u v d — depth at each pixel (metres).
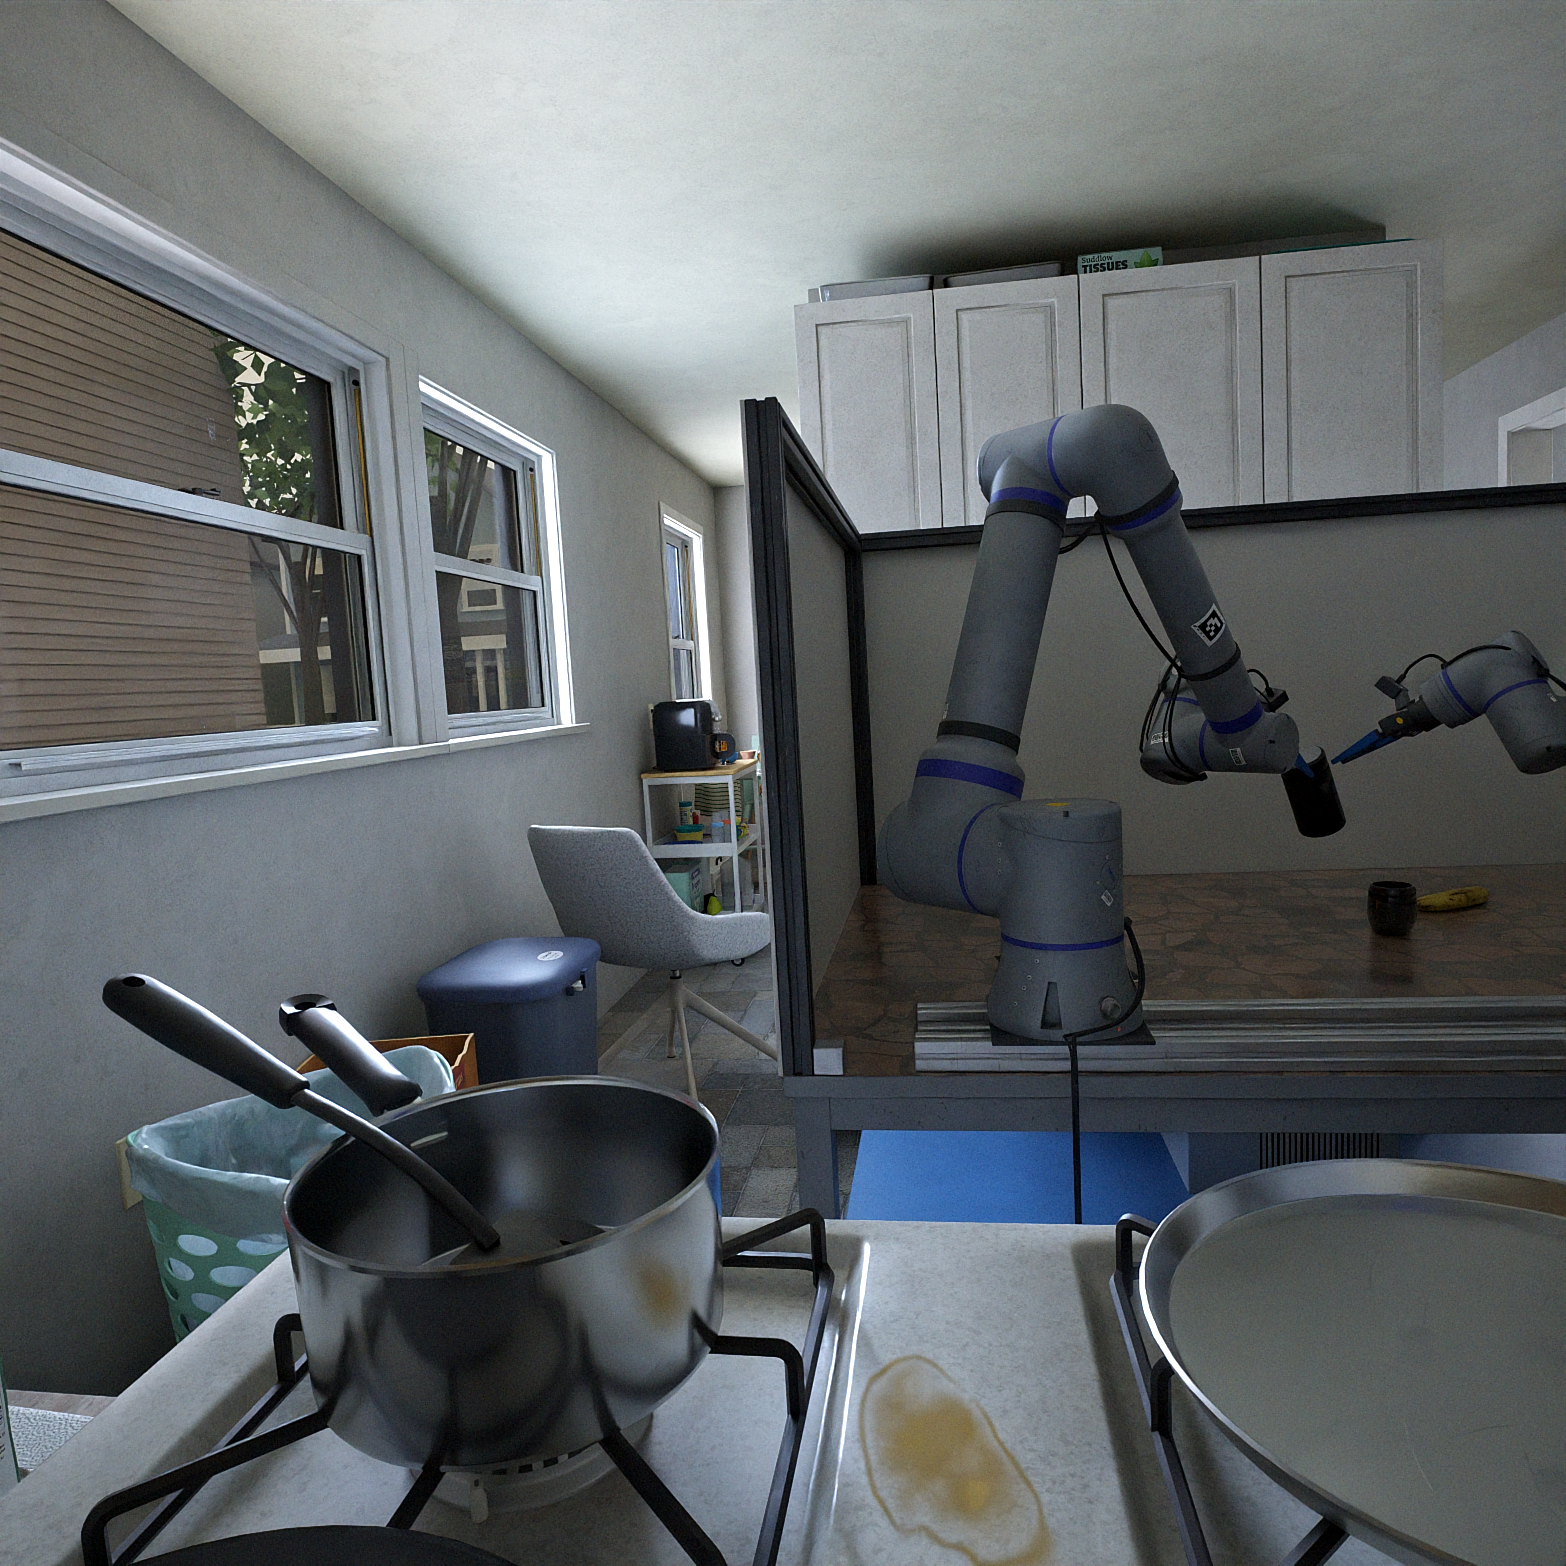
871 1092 1.349
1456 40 2.049
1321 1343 0.401
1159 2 1.890
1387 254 2.645
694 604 5.929
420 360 2.732
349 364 2.516
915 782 1.528
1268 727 1.677
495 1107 0.514
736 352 3.774
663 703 4.540
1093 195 2.663
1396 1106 1.265
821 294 2.970
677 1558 0.377
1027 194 2.639
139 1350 1.687
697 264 2.968
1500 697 1.719
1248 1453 0.340
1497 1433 0.348
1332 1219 0.489
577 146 2.287
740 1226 0.583
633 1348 0.377
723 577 6.354
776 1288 0.545
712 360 3.851
